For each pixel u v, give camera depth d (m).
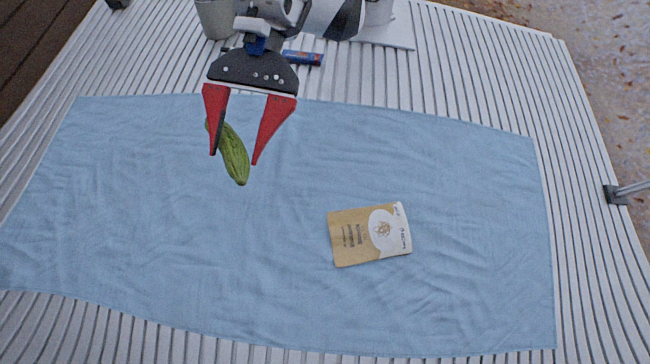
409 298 0.563
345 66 0.759
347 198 0.629
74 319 0.502
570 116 0.767
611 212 0.655
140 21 0.829
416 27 0.844
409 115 0.711
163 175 0.628
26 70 1.391
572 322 0.555
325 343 0.528
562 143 0.724
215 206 0.609
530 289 0.574
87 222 0.578
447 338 0.537
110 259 0.554
